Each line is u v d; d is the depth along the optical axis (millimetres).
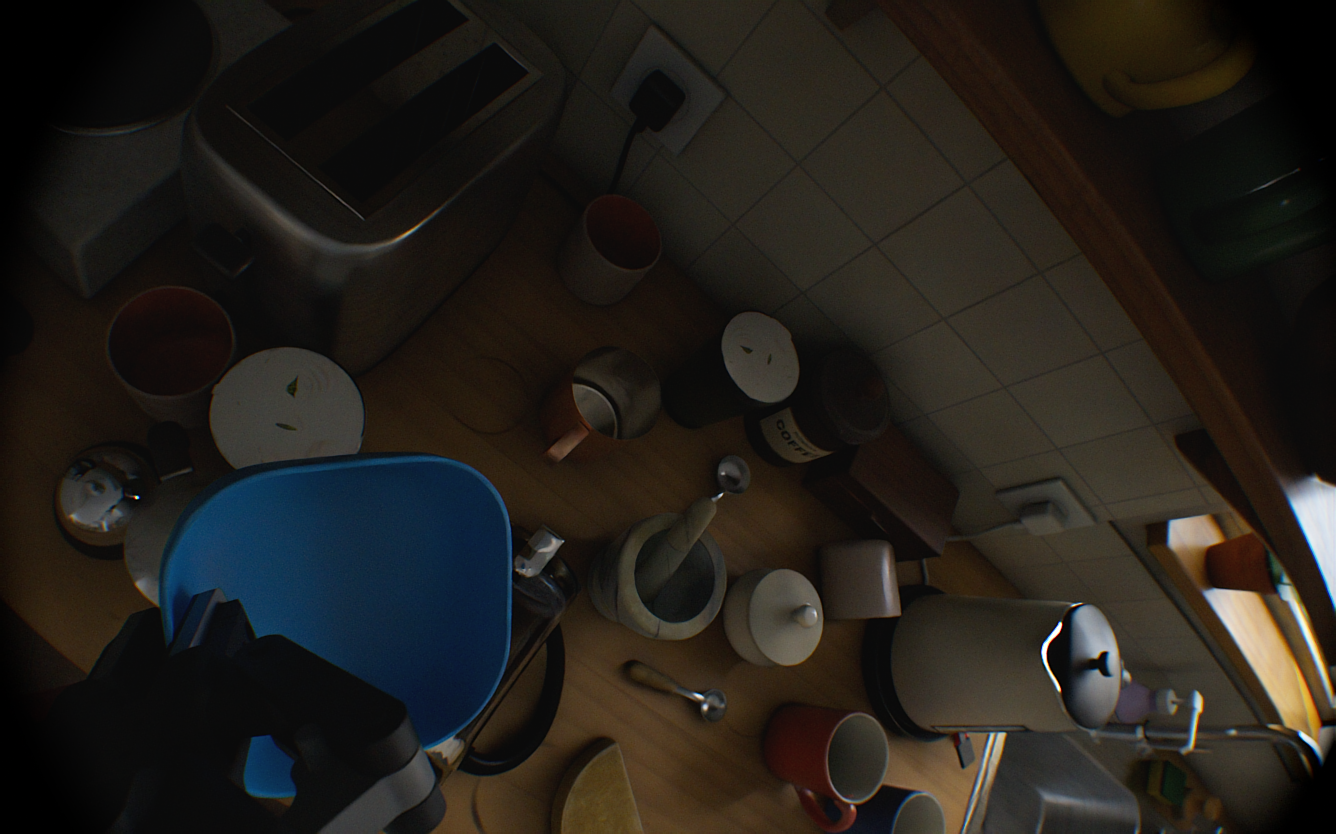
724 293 690
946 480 722
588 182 655
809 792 591
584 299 610
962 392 637
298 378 360
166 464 304
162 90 388
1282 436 327
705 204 607
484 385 551
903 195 503
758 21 445
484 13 415
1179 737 777
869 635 693
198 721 114
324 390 366
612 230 625
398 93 367
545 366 585
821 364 594
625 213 598
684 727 569
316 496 195
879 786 546
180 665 126
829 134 492
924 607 680
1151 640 802
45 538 365
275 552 190
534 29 535
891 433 692
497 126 399
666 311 670
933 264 539
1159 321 276
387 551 216
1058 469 653
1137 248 258
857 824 577
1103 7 240
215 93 312
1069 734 856
